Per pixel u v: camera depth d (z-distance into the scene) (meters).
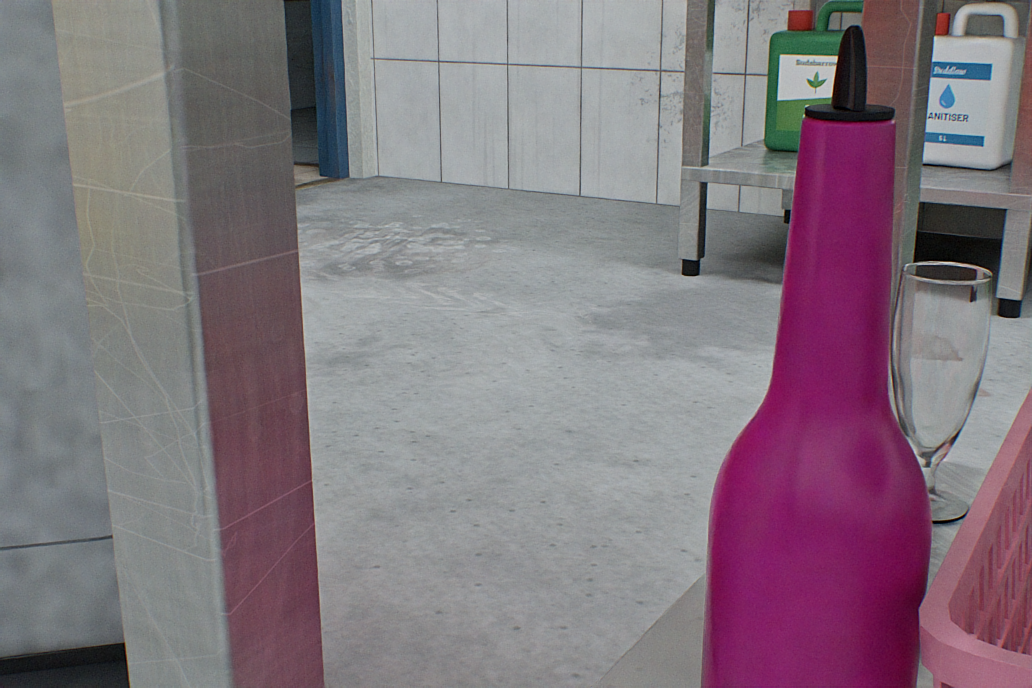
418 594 1.105
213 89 0.266
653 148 2.831
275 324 0.295
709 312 1.983
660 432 1.480
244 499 0.295
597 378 1.673
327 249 2.435
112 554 0.556
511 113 3.002
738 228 2.601
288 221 0.293
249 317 0.287
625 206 2.842
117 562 0.310
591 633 1.039
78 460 0.537
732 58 2.679
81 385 0.528
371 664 0.995
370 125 3.219
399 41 3.117
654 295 2.086
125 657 0.570
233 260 0.279
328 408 1.567
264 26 0.276
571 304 2.034
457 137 3.102
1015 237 1.900
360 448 1.437
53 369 0.523
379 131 3.223
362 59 3.150
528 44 2.929
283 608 0.314
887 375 0.417
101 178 0.276
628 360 1.748
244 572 0.299
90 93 0.270
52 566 0.551
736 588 0.428
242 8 0.270
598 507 1.278
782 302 0.417
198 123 0.264
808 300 0.405
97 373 0.294
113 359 0.290
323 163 3.245
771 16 2.611
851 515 0.405
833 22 2.547
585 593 1.105
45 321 0.516
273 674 0.315
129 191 0.272
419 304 2.040
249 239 0.283
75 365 0.525
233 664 0.301
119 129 0.269
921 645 0.385
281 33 0.281
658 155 2.829
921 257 2.339
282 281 0.295
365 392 1.624
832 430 0.410
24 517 0.539
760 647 0.425
